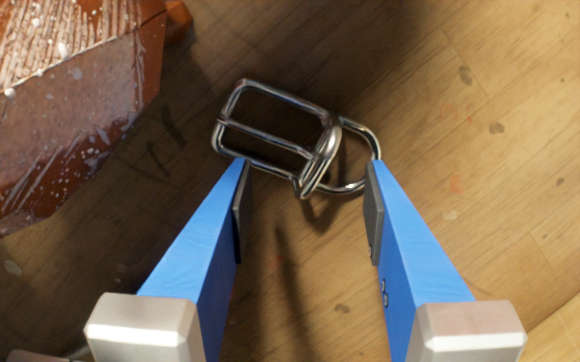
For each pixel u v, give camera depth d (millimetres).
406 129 198
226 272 123
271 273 228
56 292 218
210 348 101
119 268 215
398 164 206
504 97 196
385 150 202
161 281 95
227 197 130
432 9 173
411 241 110
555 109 203
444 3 172
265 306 239
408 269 100
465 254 240
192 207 203
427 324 79
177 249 106
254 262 223
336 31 173
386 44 178
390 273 118
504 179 219
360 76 183
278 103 185
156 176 194
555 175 222
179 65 171
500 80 192
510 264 250
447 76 188
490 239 237
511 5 175
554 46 186
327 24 171
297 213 212
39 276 212
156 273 97
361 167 205
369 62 181
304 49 175
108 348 76
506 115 201
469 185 218
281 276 230
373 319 255
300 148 187
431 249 107
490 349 74
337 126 175
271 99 183
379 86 187
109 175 190
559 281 266
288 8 166
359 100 189
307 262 228
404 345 97
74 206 195
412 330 86
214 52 171
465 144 206
